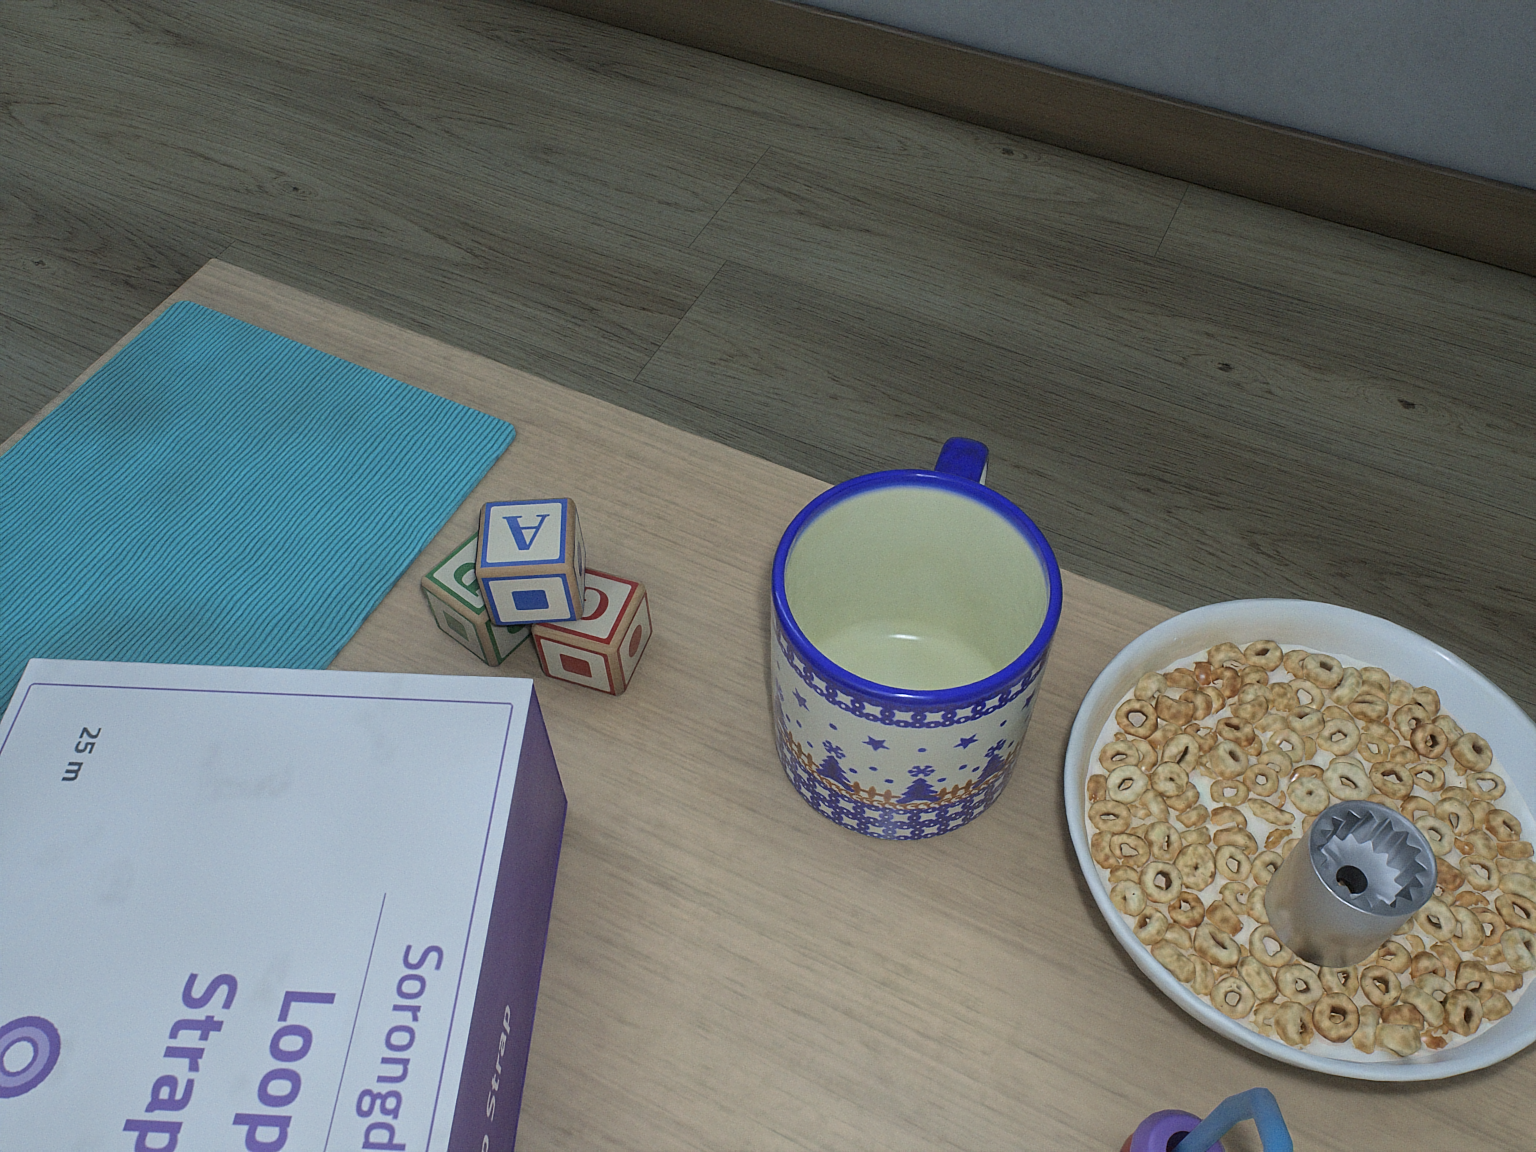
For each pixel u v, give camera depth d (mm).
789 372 1272
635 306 1332
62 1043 334
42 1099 326
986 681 382
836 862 454
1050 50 1412
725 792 471
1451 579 1112
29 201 1449
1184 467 1192
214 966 346
